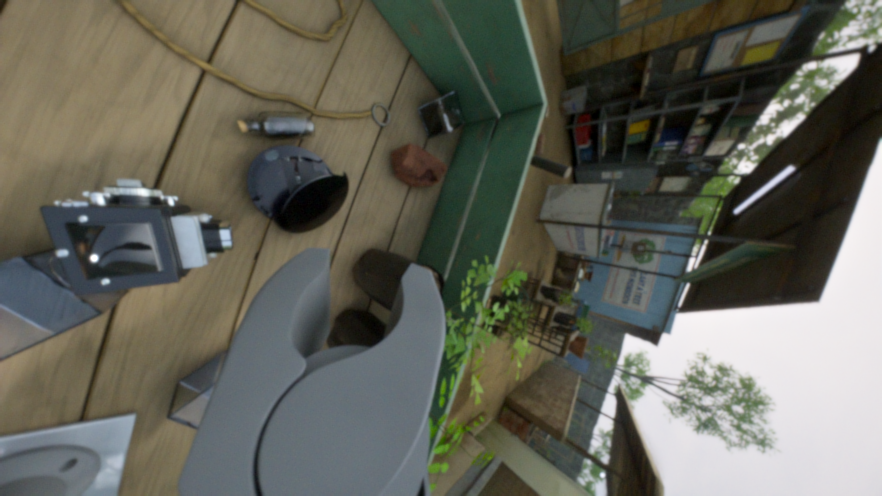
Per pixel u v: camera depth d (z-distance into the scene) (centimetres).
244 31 25.8
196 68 23.6
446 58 43.0
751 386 714.7
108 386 23.5
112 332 23.1
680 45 195.7
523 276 27.2
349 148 40.1
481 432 277.9
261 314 7.3
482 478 200.5
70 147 18.5
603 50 220.4
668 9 168.1
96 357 22.5
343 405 6.2
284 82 30.4
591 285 597.3
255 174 28.7
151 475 27.8
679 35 185.0
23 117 16.3
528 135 46.7
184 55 22.3
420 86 48.6
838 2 133.7
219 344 31.5
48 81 16.8
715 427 762.4
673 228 506.7
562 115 296.4
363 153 42.4
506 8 31.3
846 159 137.8
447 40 39.2
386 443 5.8
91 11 17.5
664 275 331.9
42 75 16.5
